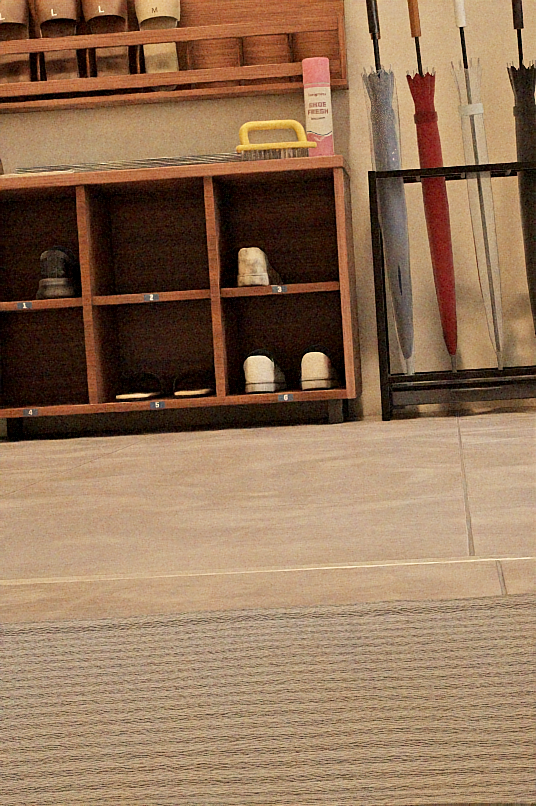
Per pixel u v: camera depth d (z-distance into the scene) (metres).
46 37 4.492
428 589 1.527
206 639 1.305
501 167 4.147
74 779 0.912
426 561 1.699
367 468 2.847
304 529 2.040
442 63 4.478
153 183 4.292
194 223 4.525
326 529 2.026
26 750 0.983
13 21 4.462
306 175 4.330
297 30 4.396
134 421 4.567
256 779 0.889
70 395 4.563
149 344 4.544
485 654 1.180
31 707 1.099
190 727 1.014
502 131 4.473
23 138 4.564
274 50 4.493
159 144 4.538
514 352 4.489
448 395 4.192
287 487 2.594
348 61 4.496
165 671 1.190
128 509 2.407
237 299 4.523
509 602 1.357
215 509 2.334
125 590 1.634
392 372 4.514
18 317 4.566
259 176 4.278
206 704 1.070
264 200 4.509
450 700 1.044
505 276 4.484
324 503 2.326
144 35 4.425
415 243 4.498
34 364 4.568
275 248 4.511
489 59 4.469
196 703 1.076
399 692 1.075
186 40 4.418
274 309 4.517
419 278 4.501
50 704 1.105
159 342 4.541
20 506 2.550
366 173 4.502
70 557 1.910
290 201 4.504
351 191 4.506
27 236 4.558
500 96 4.470
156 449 3.655
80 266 4.225
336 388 4.295
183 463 3.208
